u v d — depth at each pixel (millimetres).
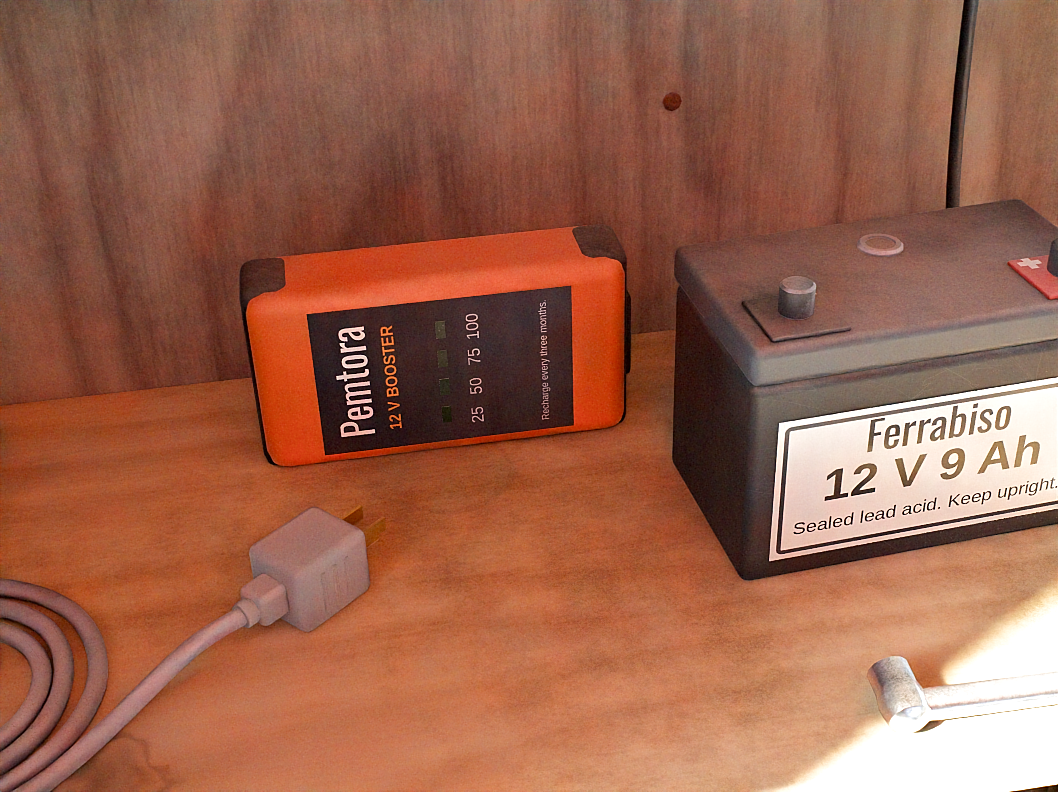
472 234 672
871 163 688
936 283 529
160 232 645
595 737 483
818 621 529
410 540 578
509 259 598
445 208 662
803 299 499
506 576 557
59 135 614
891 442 527
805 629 526
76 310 658
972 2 586
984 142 693
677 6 631
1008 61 672
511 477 613
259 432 649
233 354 684
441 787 467
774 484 524
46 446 645
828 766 469
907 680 479
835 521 541
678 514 587
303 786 469
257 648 526
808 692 498
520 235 617
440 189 657
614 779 467
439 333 595
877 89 668
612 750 478
